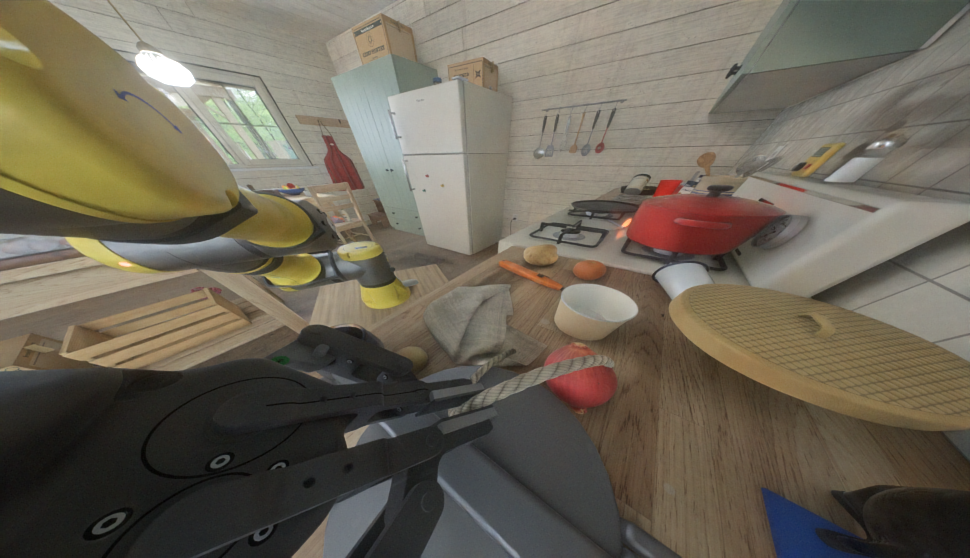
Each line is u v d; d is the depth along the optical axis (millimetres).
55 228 58
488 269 487
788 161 723
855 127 523
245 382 67
